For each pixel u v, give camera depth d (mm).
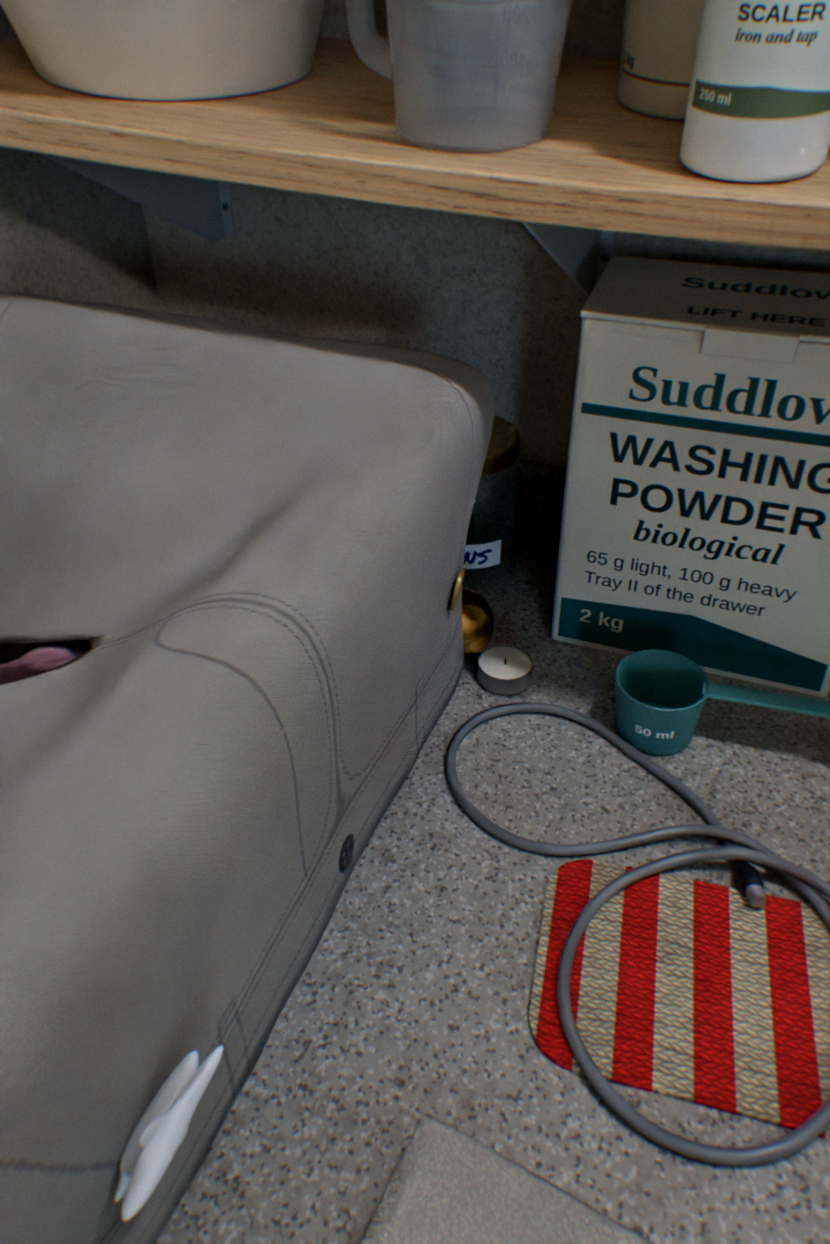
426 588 515
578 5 663
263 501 525
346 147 520
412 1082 504
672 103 542
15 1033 287
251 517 519
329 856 459
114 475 569
